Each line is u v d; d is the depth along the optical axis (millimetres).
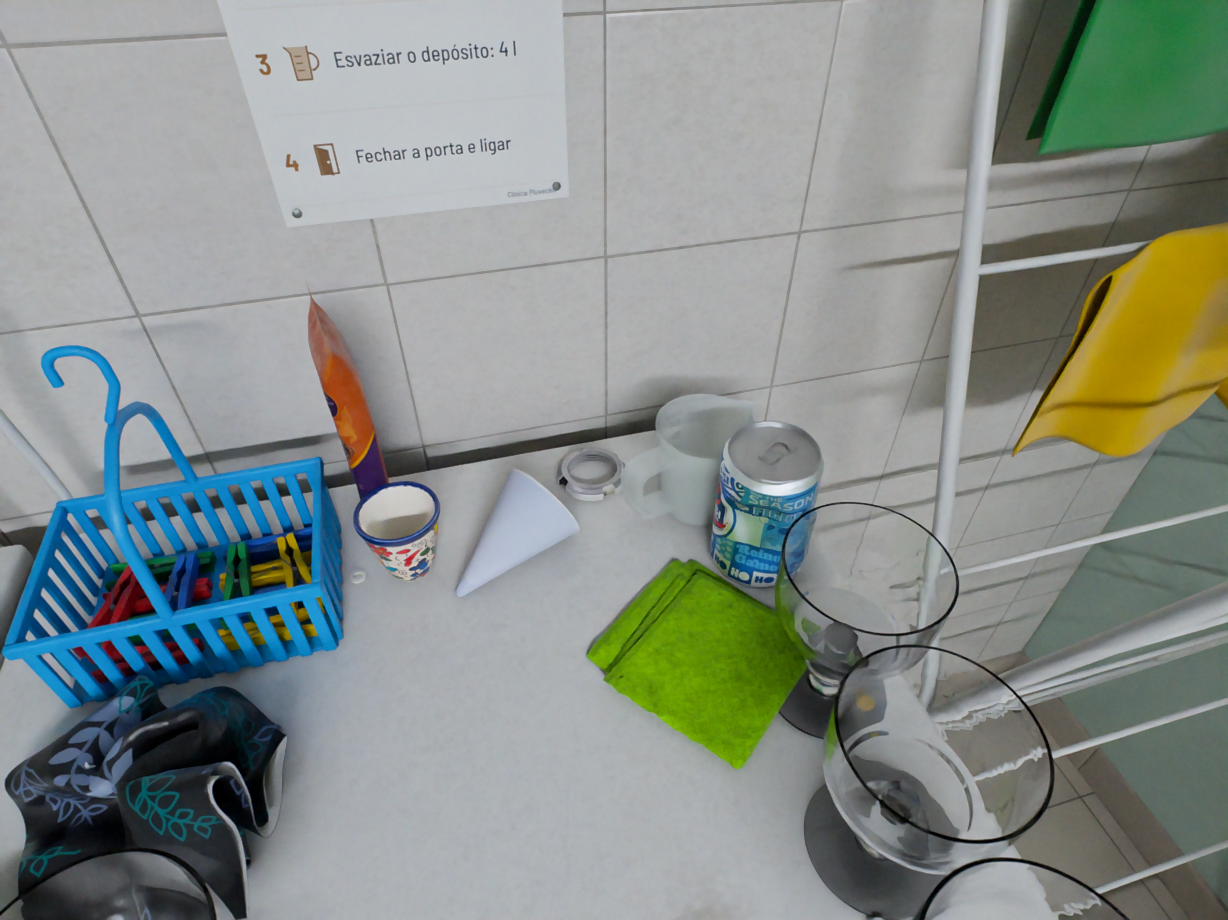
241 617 539
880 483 950
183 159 496
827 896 412
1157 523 656
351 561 583
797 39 555
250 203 525
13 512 634
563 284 636
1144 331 586
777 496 495
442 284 605
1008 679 541
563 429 743
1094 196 735
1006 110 644
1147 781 1203
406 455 710
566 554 590
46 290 526
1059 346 870
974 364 849
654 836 434
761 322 724
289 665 515
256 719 480
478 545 561
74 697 481
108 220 508
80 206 497
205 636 477
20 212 490
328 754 469
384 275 587
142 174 495
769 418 814
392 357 636
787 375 780
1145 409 621
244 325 582
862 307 746
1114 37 507
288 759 466
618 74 536
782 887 415
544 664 517
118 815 438
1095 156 703
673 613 540
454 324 632
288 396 634
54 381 404
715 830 437
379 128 514
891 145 635
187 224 523
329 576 532
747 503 515
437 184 549
